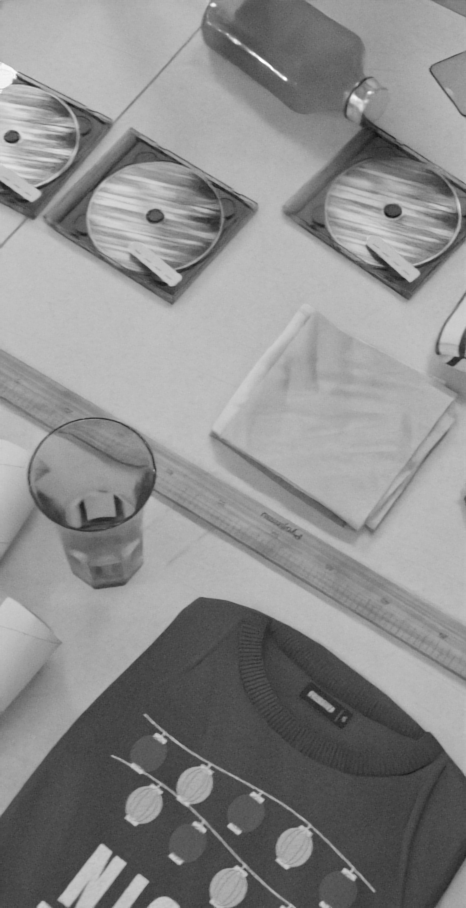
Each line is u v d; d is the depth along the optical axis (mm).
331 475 1109
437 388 1154
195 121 1293
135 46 1333
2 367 1161
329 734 1014
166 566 1085
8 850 970
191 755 998
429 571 1086
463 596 1077
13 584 1077
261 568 1085
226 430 1123
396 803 987
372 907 956
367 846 972
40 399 1147
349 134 1288
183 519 1104
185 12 1354
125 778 990
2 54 1326
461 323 1156
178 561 1087
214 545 1094
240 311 1197
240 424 1125
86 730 1008
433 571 1086
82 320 1190
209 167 1268
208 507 1103
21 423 1143
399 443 1124
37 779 992
